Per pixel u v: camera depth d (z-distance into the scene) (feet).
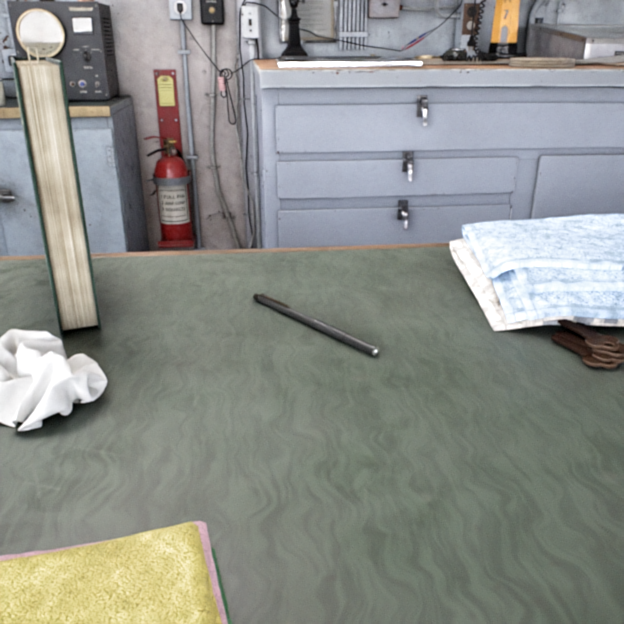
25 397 1.181
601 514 0.970
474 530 0.938
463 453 1.112
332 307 1.721
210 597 0.737
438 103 5.606
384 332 1.573
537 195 6.027
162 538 0.810
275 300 1.699
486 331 1.580
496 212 6.070
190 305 1.734
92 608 0.713
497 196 6.037
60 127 1.387
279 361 1.429
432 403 1.264
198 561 0.778
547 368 1.402
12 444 1.136
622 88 5.743
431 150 5.791
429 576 0.857
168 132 8.730
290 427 1.185
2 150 7.111
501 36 7.880
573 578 0.854
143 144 8.778
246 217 9.015
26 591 0.735
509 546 0.908
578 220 1.951
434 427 1.186
